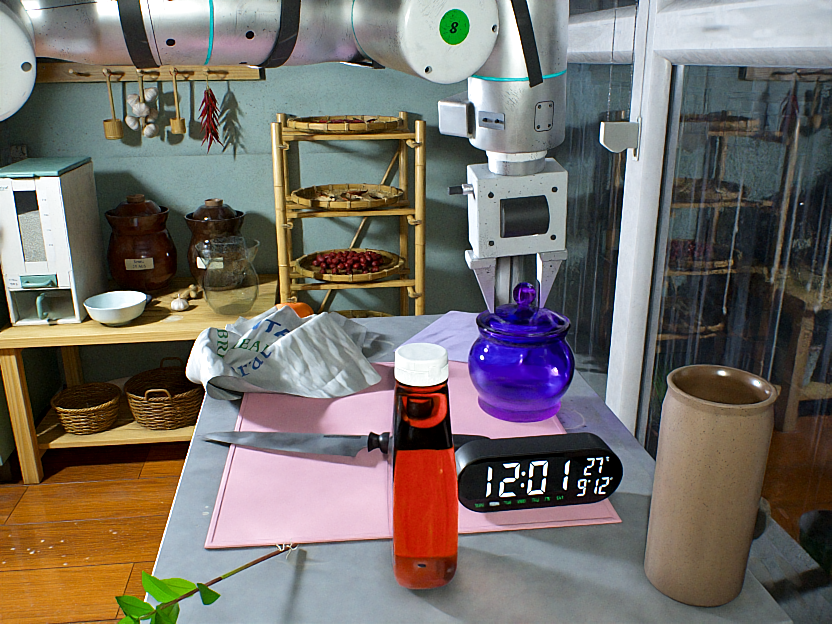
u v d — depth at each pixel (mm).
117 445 2371
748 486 536
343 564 624
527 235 789
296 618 562
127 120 2288
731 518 542
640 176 1485
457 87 2485
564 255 830
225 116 2414
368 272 2303
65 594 1698
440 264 2674
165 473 2211
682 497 550
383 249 2628
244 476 751
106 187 2432
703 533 548
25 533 1919
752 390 564
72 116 2348
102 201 2445
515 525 672
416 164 2112
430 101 2488
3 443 2104
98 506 2043
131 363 2634
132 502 2063
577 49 1797
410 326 1184
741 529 548
